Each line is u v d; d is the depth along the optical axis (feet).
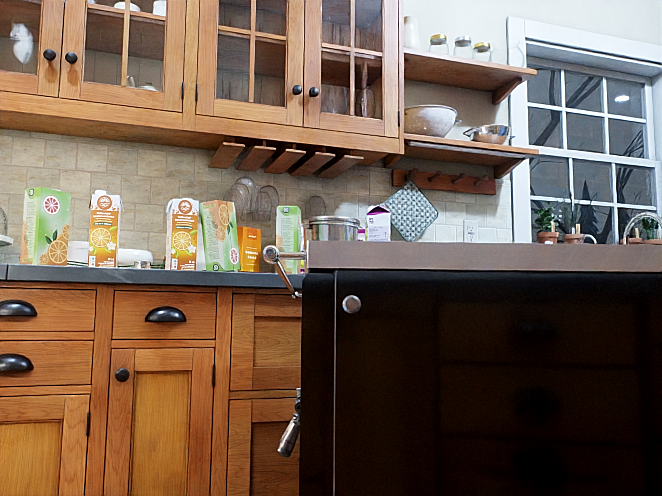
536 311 2.228
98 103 6.229
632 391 2.202
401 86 7.409
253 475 5.411
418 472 2.146
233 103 6.695
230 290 5.503
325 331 2.197
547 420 2.181
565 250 2.258
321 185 8.067
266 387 5.511
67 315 5.042
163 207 7.366
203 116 6.569
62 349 5.001
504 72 8.442
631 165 10.297
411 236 8.200
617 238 9.992
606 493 2.156
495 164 8.899
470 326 2.214
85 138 7.164
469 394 2.184
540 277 2.243
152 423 5.186
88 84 6.218
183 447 5.246
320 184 8.064
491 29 9.307
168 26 6.555
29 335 4.936
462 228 8.712
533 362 2.205
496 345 2.208
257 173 7.798
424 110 7.899
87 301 5.104
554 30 9.620
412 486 2.140
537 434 2.174
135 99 6.355
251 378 5.475
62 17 6.210
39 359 4.938
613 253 2.262
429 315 2.215
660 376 2.211
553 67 10.093
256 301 5.570
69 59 6.086
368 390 2.176
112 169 7.224
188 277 5.314
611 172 10.141
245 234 7.049
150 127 6.408
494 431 2.171
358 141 7.138
